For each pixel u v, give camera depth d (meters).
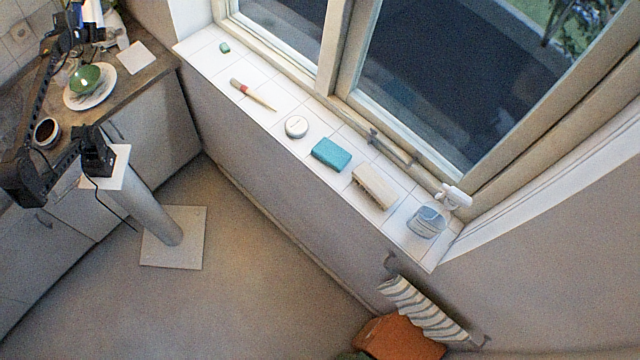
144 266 1.778
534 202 0.578
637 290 0.412
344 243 1.364
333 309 1.805
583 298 0.540
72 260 1.588
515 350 0.905
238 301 1.768
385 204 0.932
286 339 1.709
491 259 0.709
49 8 1.096
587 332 0.584
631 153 0.325
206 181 2.043
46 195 0.634
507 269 0.686
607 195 0.383
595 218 0.423
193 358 1.602
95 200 1.461
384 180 0.963
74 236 1.491
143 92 1.302
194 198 1.988
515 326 0.814
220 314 1.725
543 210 0.510
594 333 0.565
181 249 1.838
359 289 1.701
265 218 1.987
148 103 1.372
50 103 1.097
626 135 0.364
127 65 1.263
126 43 1.279
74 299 1.625
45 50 0.671
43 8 1.070
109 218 1.648
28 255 1.249
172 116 1.570
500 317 0.845
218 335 1.675
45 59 0.672
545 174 0.623
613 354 0.525
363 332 1.634
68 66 1.239
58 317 1.558
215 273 1.818
